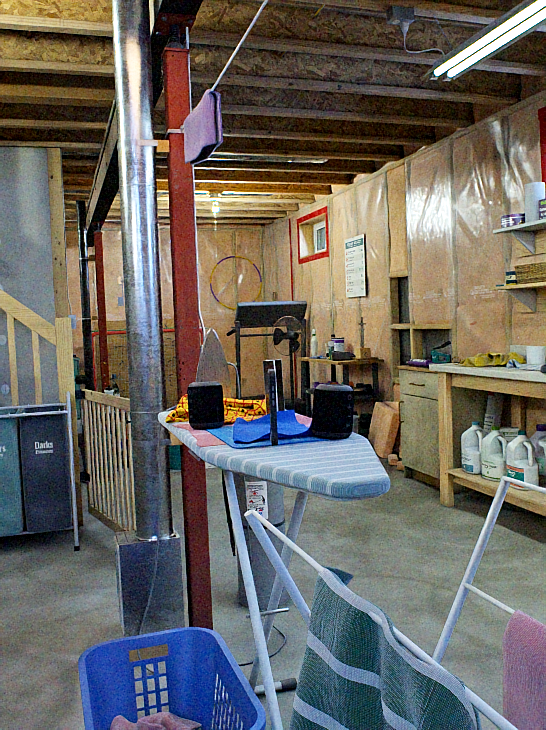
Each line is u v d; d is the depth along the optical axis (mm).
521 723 863
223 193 6755
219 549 3414
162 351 2288
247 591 1681
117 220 8108
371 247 6031
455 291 4833
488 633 2384
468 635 2377
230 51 3543
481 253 4524
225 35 3012
